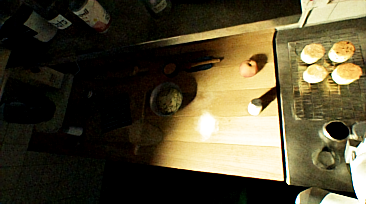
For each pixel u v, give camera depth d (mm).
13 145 1154
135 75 1002
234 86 802
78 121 1113
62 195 1455
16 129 1172
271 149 681
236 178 1487
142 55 1002
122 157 922
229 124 765
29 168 1237
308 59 680
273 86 740
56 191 1409
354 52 616
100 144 999
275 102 721
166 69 942
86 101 1135
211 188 1538
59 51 591
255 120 730
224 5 396
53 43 618
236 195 1265
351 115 619
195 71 882
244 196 1043
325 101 658
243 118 750
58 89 1173
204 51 909
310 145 639
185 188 1621
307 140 647
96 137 993
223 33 398
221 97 810
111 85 1091
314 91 665
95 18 481
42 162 1317
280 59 759
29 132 1243
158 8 425
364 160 305
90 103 1117
